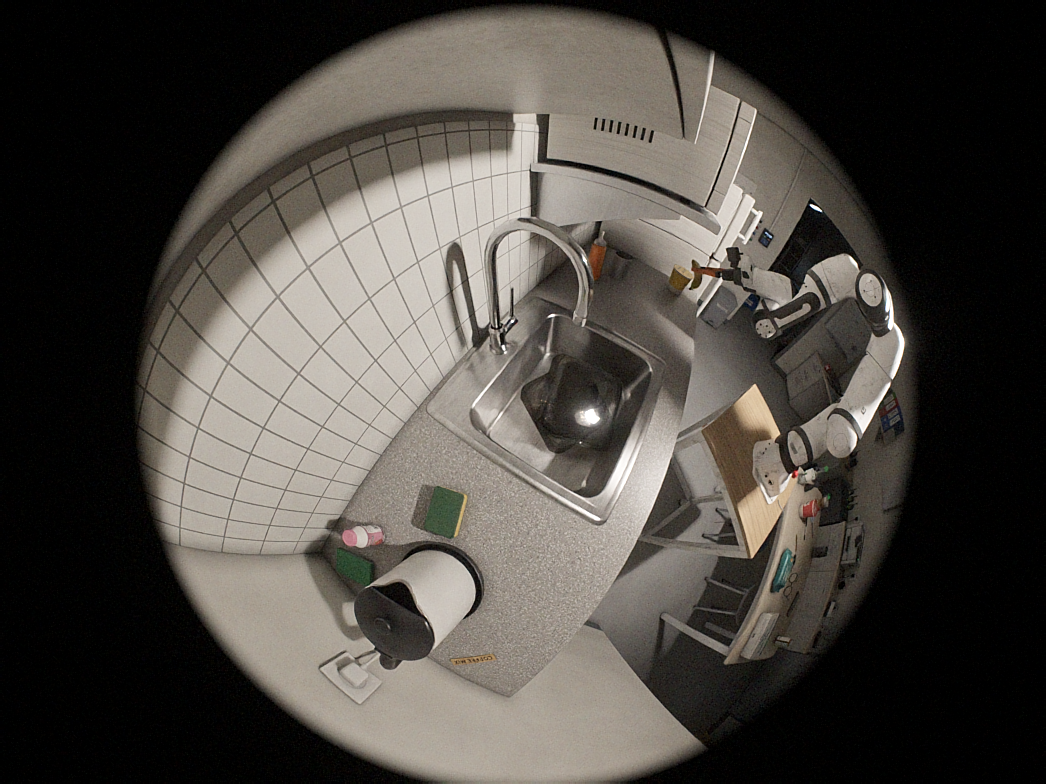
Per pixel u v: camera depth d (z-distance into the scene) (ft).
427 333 1.339
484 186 0.928
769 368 5.886
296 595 0.483
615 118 0.421
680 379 1.847
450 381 1.751
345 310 0.741
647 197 0.872
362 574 0.995
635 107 0.221
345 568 0.987
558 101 0.322
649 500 1.377
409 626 0.471
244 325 0.314
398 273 0.892
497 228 0.907
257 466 0.500
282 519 0.670
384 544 1.176
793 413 4.941
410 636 0.447
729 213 1.367
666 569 3.238
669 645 2.240
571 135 0.759
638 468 1.485
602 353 2.201
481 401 1.767
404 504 1.326
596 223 2.820
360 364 0.974
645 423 1.630
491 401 1.935
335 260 0.563
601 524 1.306
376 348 1.026
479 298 1.617
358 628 0.654
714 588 2.792
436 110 0.330
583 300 1.008
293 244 0.358
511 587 1.118
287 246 0.340
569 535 1.285
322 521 1.029
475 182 0.861
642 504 1.366
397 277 0.901
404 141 0.400
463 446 1.537
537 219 0.784
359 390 1.043
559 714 0.481
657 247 2.508
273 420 0.569
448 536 1.169
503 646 0.891
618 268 2.352
